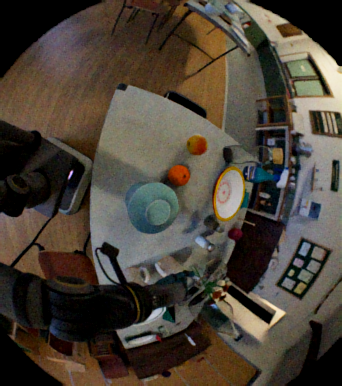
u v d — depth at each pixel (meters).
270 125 1.549
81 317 0.050
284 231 1.437
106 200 0.258
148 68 0.678
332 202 0.840
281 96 1.135
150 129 0.265
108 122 0.209
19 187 0.134
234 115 1.406
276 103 1.550
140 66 0.635
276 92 1.435
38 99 0.288
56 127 0.504
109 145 0.228
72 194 0.555
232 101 1.321
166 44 0.593
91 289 0.081
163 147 0.297
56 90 0.359
